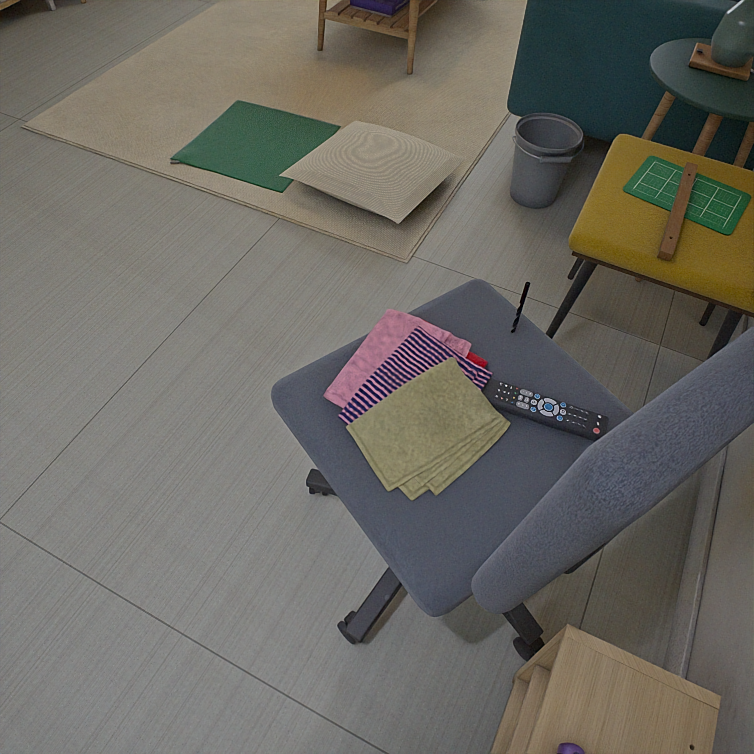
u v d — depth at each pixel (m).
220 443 1.440
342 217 1.937
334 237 1.888
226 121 2.258
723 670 0.941
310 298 1.731
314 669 1.148
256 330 1.655
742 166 1.682
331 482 0.887
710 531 1.232
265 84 2.432
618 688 0.813
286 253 1.842
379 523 0.827
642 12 1.663
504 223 1.951
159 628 1.185
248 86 2.420
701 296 1.193
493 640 1.187
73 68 2.508
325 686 1.130
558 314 1.438
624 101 1.860
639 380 1.582
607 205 1.276
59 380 1.539
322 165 1.913
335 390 0.923
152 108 2.309
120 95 2.364
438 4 2.940
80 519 1.317
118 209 1.952
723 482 1.291
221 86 2.417
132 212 1.944
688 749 0.769
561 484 0.427
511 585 0.566
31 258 1.807
